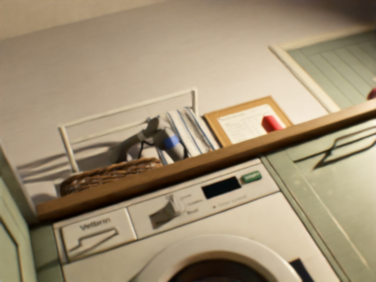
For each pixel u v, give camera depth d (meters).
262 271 0.945
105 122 2.236
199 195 1.144
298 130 1.261
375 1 3.092
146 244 1.043
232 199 1.131
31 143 2.145
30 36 2.879
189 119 1.889
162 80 2.468
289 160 1.219
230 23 2.892
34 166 2.034
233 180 1.174
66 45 2.774
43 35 2.879
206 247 0.987
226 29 2.838
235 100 2.324
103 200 1.129
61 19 2.937
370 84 2.396
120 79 2.489
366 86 2.384
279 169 1.197
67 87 2.457
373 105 1.329
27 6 2.779
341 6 3.039
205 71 2.515
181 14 2.999
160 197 1.143
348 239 1.029
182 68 2.543
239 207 1.112
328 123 1.279
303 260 0.996
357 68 2.506
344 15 2.946
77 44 2.776
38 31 2.921
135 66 2.574
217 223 1.080
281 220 1.078
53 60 2.658
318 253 1.007
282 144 1.258
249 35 2.779
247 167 1.210
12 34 2.871
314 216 1.082
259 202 1.121
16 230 0.928
